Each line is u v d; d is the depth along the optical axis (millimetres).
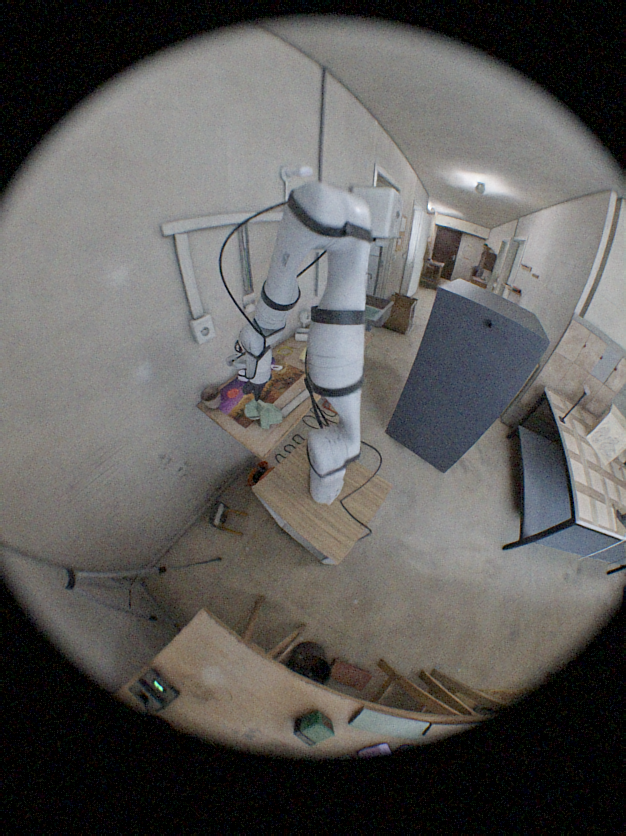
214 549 1010
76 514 393
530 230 1723
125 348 507
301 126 544
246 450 1392
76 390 383
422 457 1489
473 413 1026
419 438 1428
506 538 982
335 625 722
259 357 475
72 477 390
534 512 901
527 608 515
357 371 323
